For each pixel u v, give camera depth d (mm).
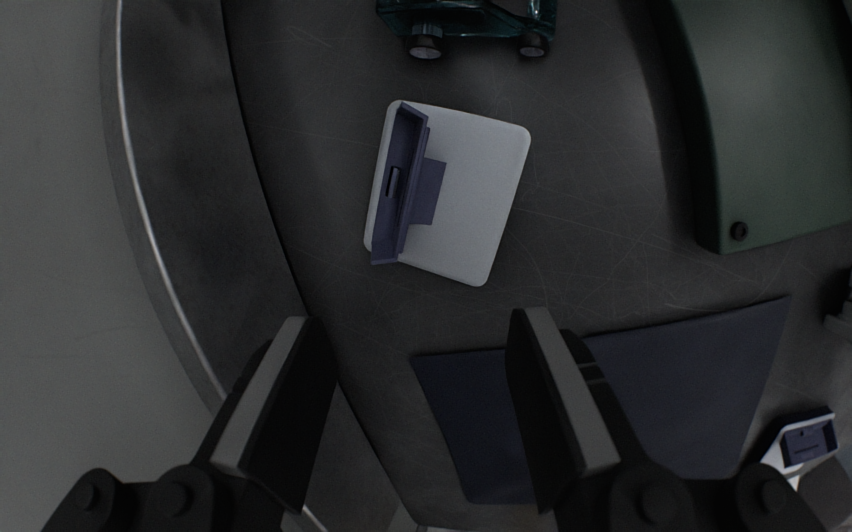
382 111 193
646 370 184
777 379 157
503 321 218
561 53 150
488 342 228
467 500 294
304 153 221
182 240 137
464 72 170
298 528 192
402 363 259
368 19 173
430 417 273
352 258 239
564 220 183
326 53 189
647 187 160
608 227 176
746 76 95
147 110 116
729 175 117
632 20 128
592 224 178
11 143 55
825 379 134
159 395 132
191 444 141
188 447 139
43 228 80
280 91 209
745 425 170
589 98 154
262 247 194
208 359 140
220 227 163
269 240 201
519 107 169
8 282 58
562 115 163
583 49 145
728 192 120
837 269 113
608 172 165
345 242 236
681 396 176
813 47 62
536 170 178
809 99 78
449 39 165
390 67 182
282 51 197
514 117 172
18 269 65
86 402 89
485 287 214
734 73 97
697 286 166
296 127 216
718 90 105
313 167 223
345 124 204
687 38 102
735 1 79
